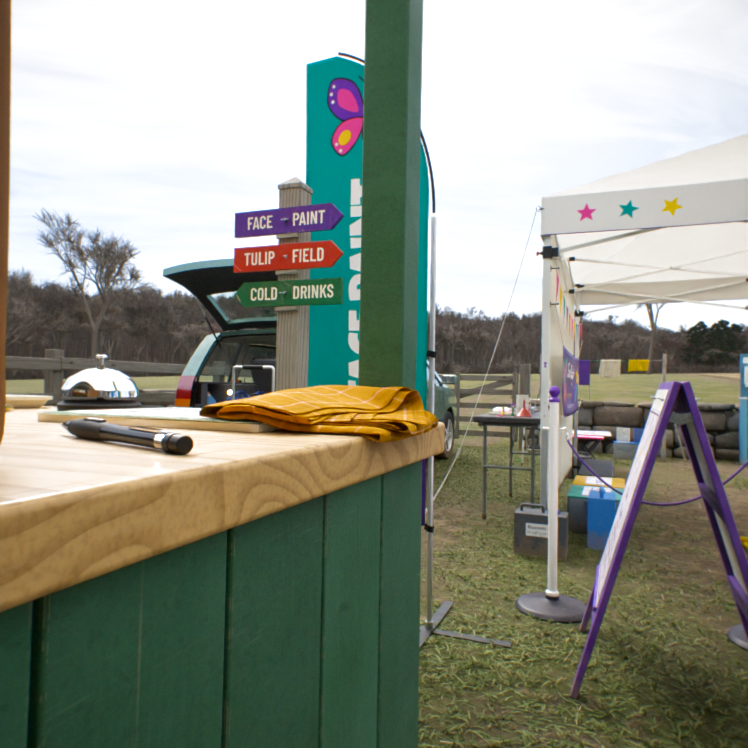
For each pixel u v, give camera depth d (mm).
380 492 456
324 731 372
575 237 4608
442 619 2427
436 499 5006
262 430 418
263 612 305
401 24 560
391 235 560
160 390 12126
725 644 2263
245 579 290
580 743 1593
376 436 404
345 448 366
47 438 347
